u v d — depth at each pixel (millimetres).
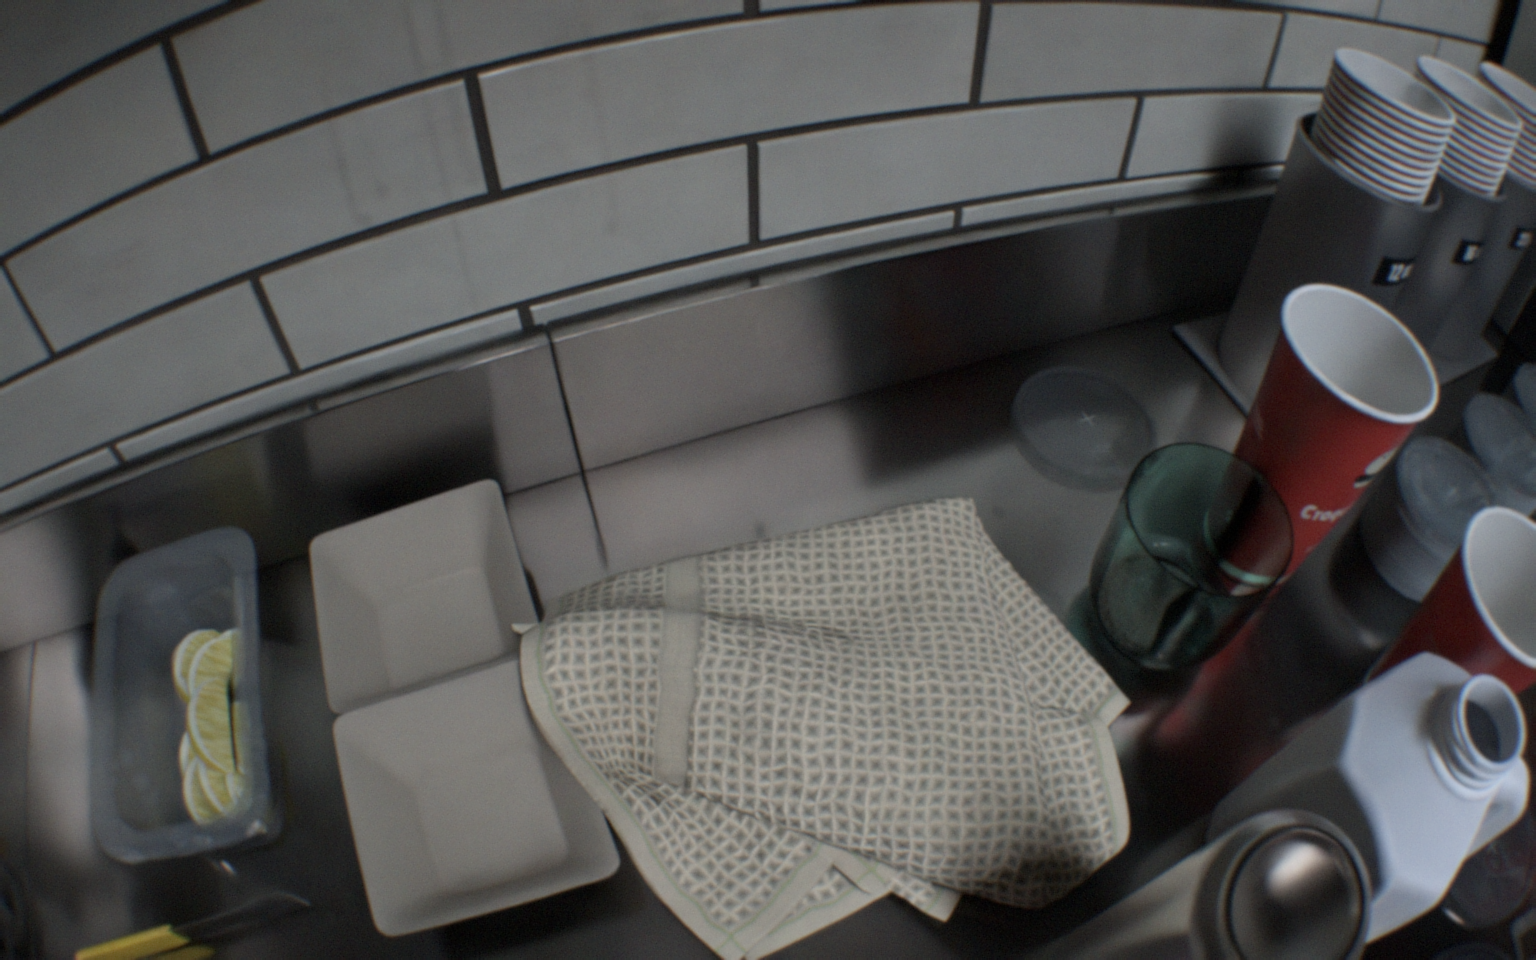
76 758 372
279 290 363
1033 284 516
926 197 466
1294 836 198
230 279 350
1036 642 414
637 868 359
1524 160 415
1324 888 190
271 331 379
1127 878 345
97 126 262
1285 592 438
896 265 467
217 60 271
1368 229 394
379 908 305
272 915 326
